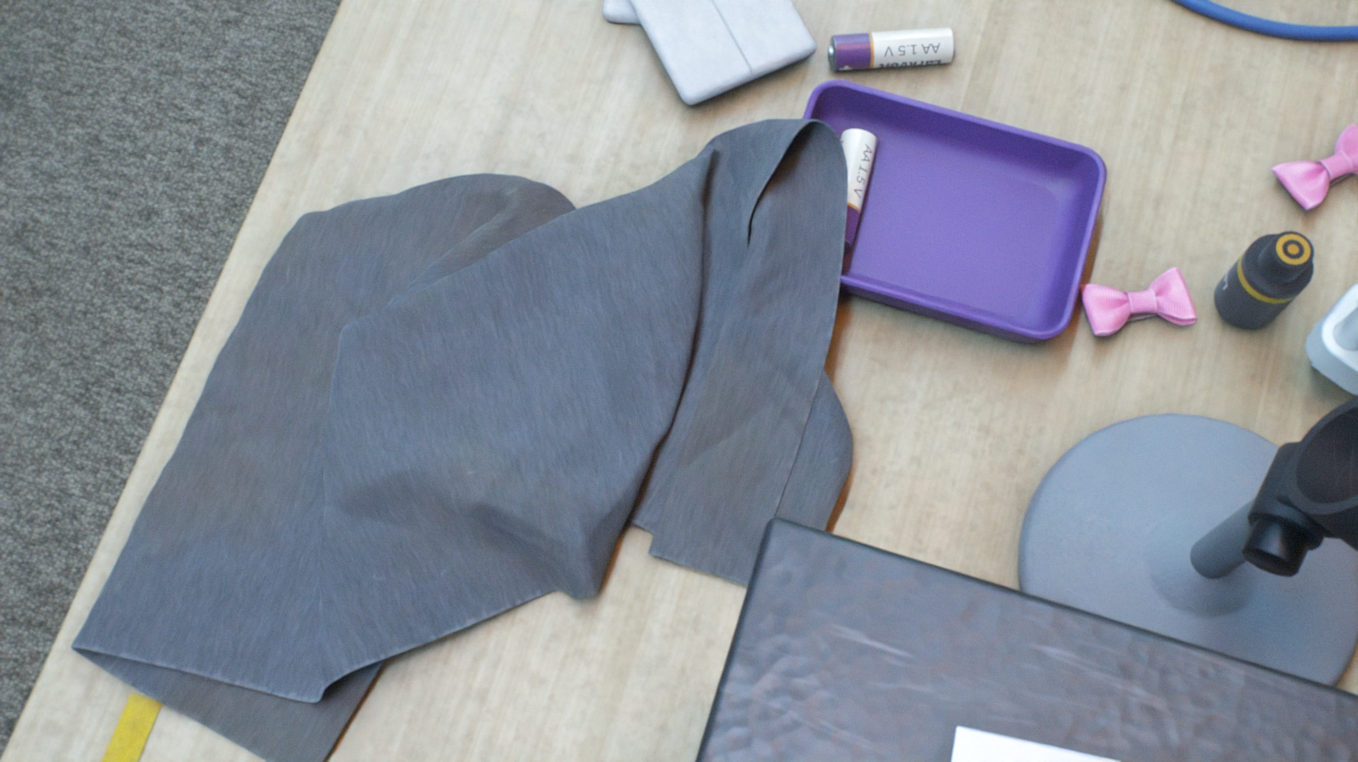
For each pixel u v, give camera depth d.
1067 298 0.632
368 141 0.672
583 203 0.664
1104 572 0.598
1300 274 0.616
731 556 0.612
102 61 1.585
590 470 0.603
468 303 0.622
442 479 0.602
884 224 0.659
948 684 0.344
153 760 0.588
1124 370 0.644
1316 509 0.466
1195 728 0.342
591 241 0.633
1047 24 0.696
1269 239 0.621
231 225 1.530
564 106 0.679
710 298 0.642
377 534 0.604
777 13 0.679
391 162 0.669
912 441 0.633
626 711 0.597
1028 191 0.665
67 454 1.454
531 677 0.600
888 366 0.643
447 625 0.596
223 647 0.598
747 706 0.341
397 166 0.668
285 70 1.586
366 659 0.582
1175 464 0.614
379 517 0.605
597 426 0.609
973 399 0.639
